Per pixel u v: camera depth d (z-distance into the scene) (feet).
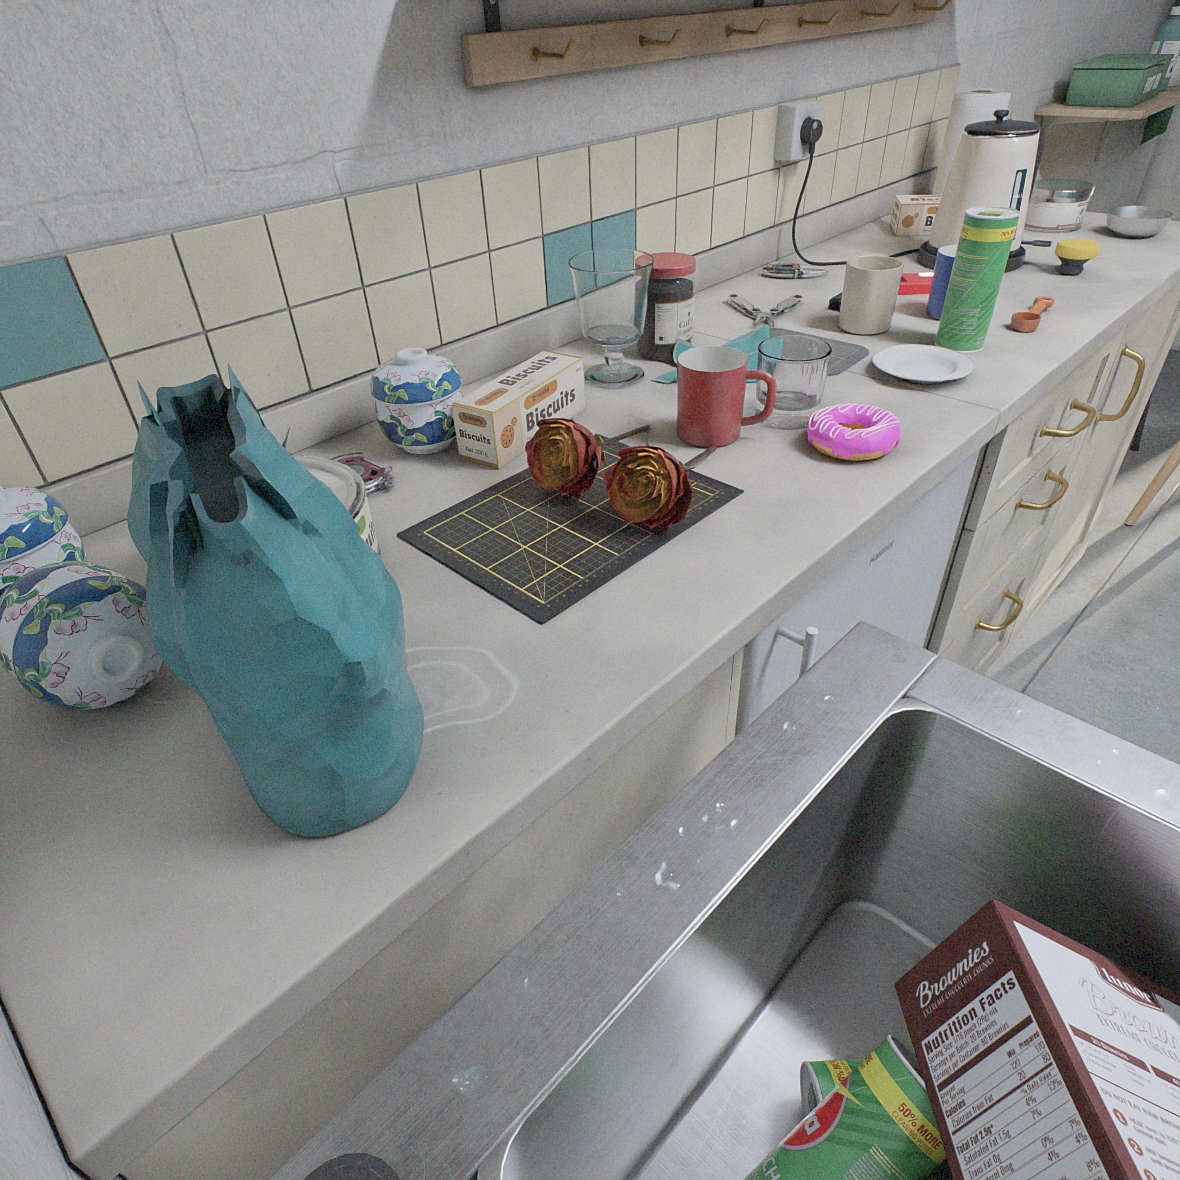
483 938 2.154
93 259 2.481
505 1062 1.347
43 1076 1.366
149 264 2.595
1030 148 4.376
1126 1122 1.315
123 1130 1.314
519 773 1.842
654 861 1.641
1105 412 5.156
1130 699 5.941
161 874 1.670
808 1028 2.182
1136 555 7.366
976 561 4.184
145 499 1.512
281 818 1.681
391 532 2.702
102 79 2.344
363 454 3.177
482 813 1.756
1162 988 1.750
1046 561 5.833
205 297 2.756
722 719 2.742
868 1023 2.186
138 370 2.697
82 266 2.468
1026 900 2.027
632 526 2.648
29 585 1.928
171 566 1.326
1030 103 7.030
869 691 2.004
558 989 1.441
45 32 2.216
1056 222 5.263
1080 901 1.910
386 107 2.968
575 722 1.962
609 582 2.420
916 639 4.181
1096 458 5.589
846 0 4.541
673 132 4.036
